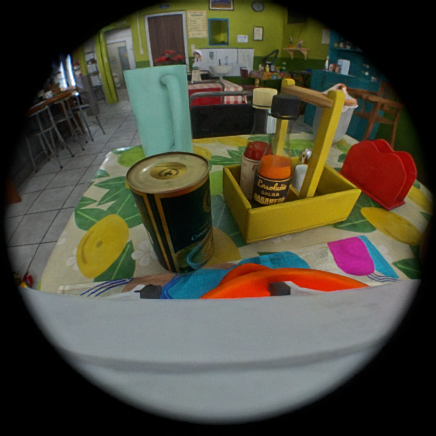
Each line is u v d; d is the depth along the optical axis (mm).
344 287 121
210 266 237
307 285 129
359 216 302
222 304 64
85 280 222
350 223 290
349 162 376
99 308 58
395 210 312
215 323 52
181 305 64
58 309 54
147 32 3416
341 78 2173
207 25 3525
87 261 244
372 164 327
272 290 113
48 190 1750
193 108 796
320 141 200
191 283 220
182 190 154
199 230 194
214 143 550
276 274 127
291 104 175
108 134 2990
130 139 2732
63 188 1765
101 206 336
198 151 509
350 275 220
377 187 327
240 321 52
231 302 66
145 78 281
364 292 66
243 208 243
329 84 2412
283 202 252
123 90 7942
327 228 284
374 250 247
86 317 51
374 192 336
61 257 248
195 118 821
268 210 229
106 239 275
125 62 9288
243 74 3633
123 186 385
